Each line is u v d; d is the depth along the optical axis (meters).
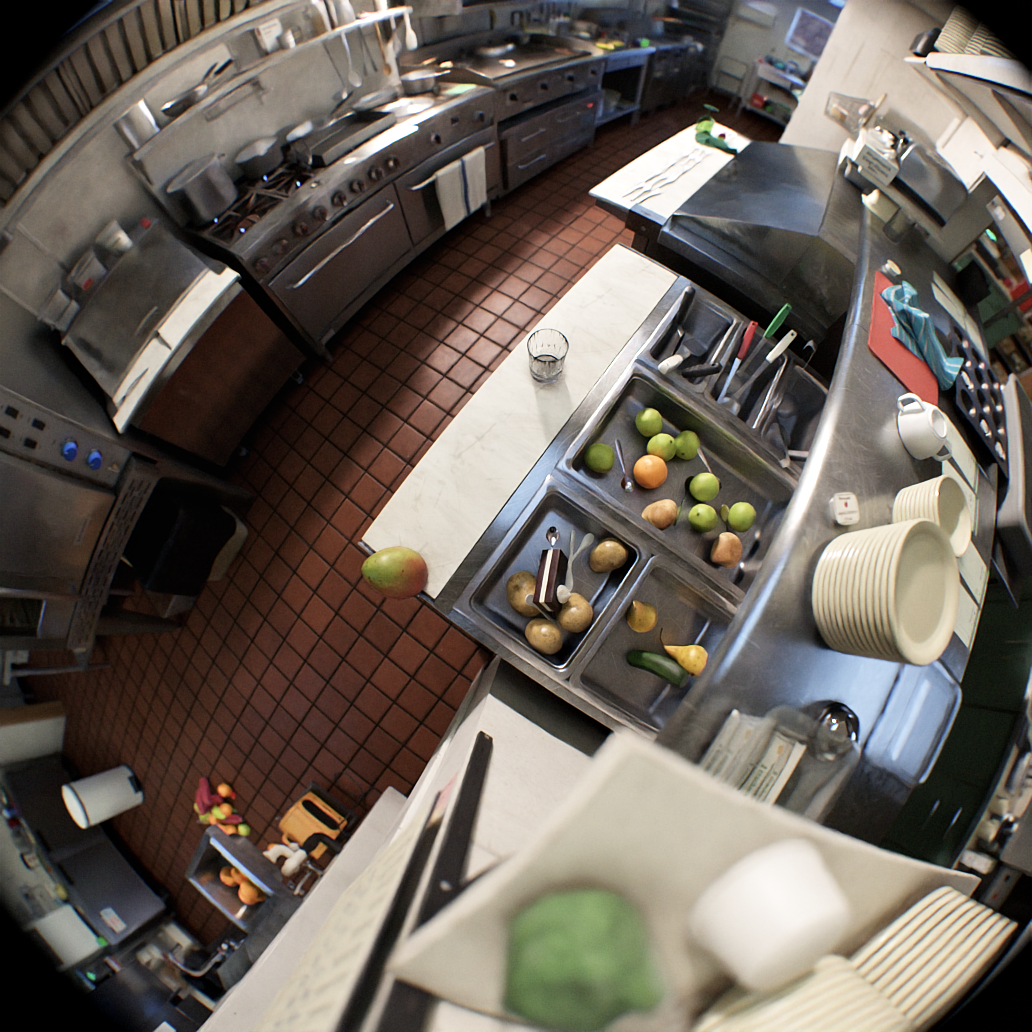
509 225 2.011
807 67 1.656
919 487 0.347
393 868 0.195
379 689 1.473
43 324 0.591
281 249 1.040
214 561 1.380
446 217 1.583
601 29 1.225
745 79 2.359
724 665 0.380
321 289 1.356
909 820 0.819
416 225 1.544
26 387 0.396
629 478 0.862
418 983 0.088
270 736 1.398
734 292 0.920
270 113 0.881
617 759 0.122
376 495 1.647
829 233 0.595
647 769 0.120
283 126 0.995
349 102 1.141
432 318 1.848
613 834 0.114
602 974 0.058
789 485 0.768
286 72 0.742
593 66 1.405
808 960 0.052
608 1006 0.051
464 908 0.108
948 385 0.458
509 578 0.778
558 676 0.678
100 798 0.851
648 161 0.958
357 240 1.327
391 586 0.608
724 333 0.898
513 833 0.312
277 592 1.550
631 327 0.846
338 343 1.822
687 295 0.766
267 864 0.664
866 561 0.299
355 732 1.425
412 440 1.701
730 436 0.785
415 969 0.091
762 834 0.110
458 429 0.787
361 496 1.646
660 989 0.053
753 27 1.531
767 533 0.794
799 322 0.842
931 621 0.254
